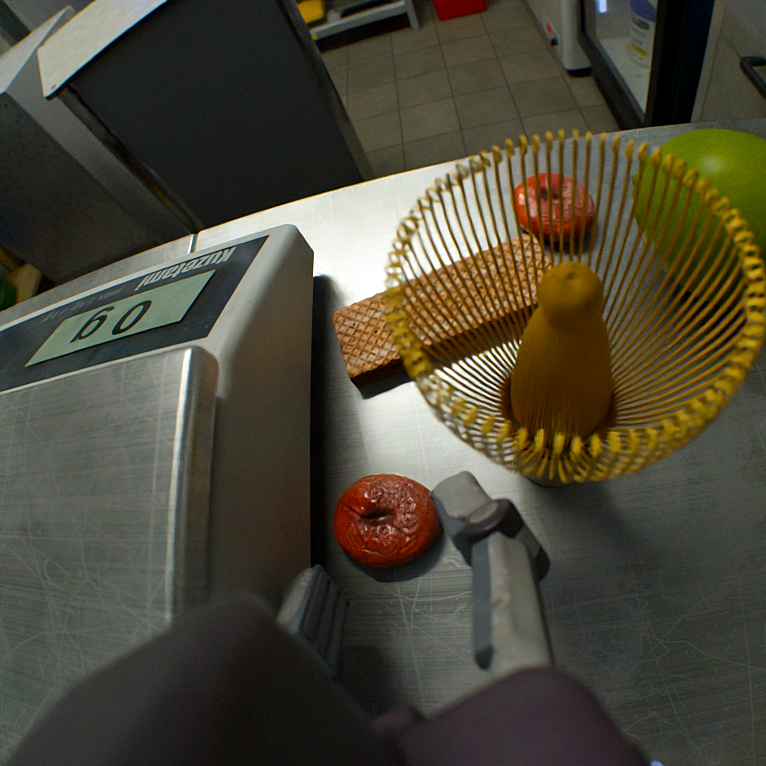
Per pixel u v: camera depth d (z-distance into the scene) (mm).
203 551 97
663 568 136
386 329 187
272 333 157
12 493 111
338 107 871
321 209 236
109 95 610
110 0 686
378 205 225
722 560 131
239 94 742
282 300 168
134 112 656
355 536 157
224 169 837
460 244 203
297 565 147
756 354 52
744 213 113
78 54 581
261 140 837
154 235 1297
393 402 185
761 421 142
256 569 124
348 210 230
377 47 1793
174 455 99
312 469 185
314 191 1002
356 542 157
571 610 141
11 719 86
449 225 89
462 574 155
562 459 114
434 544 161
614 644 132
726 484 139
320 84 812
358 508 160
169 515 94
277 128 837
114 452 104
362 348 186
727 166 114
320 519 177
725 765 106
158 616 86
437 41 1698
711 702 116
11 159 939
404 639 152
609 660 131
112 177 1124
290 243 184
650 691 123
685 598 131
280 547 139
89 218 1185
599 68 1123
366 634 156
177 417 102
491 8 1708
